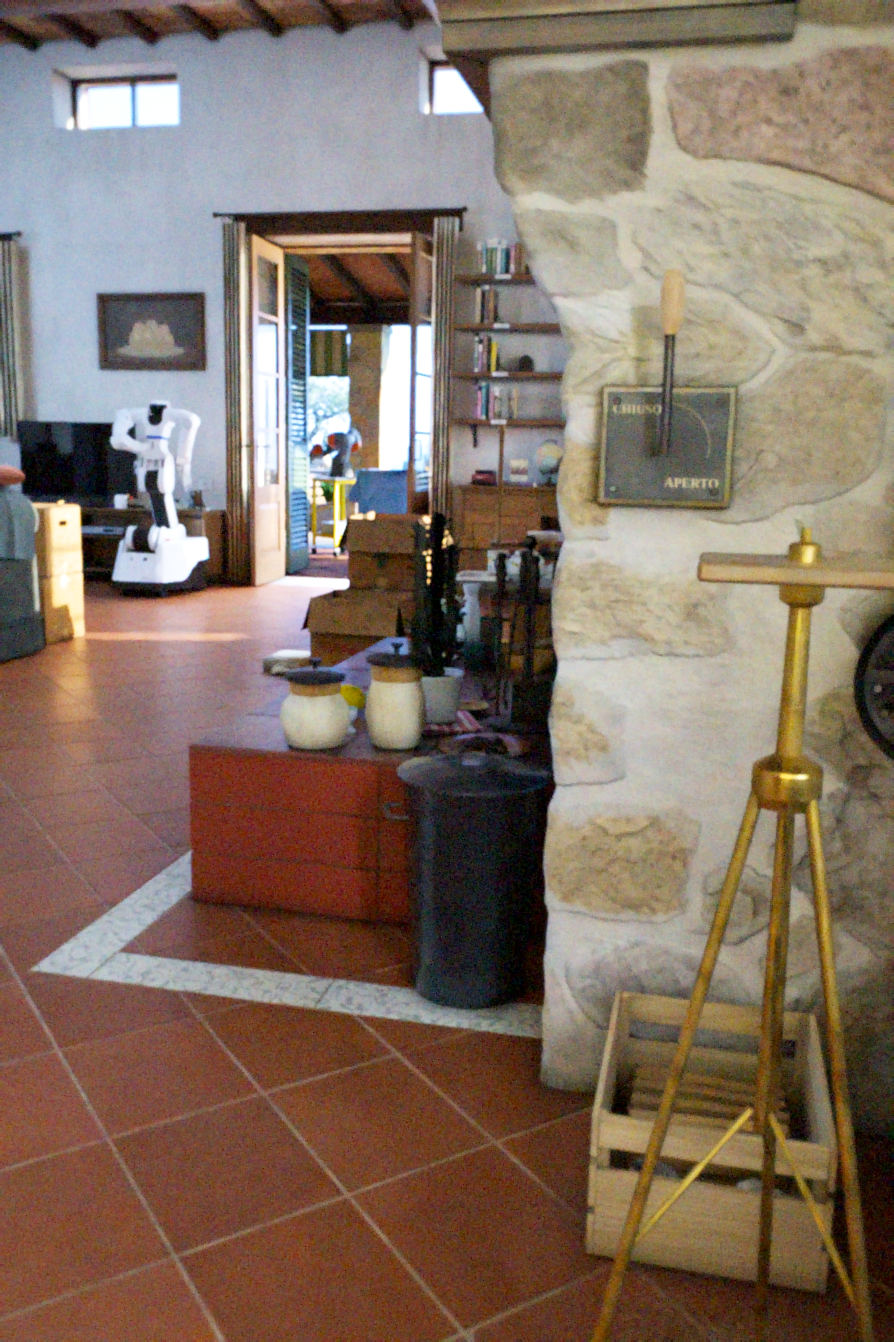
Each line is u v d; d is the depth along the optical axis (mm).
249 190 8331
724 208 1606
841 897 1734
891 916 1730
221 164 8343
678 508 1693
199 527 8365
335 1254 1497
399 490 9307
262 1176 1654
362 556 5701
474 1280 1455
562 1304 1418
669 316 1560
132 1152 1702
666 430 1596
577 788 1802
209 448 8744
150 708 4571
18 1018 2090
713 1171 1632
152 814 3259
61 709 4518
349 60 8016
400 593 5519
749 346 1628
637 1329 1380
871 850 1714
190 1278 1449
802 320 1603
